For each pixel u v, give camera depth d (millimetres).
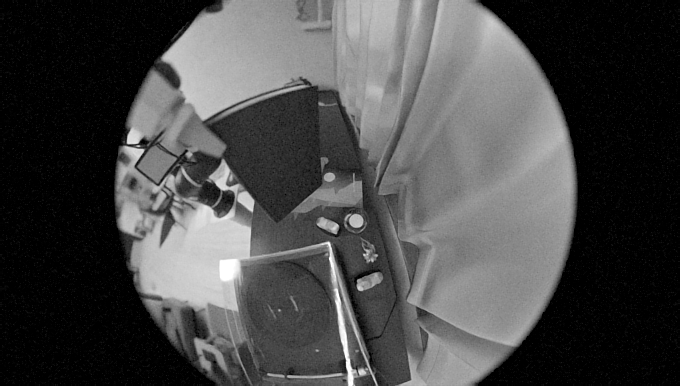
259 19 299
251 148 121
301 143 184
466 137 117
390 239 437
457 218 139
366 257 312
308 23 424
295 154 187
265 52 548
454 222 151
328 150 530
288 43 547
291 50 604
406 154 236
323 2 298
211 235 1120
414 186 283
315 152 225
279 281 208
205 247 1028
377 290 278
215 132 77
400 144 217
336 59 627
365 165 622
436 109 149
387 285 284
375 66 238
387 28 143
